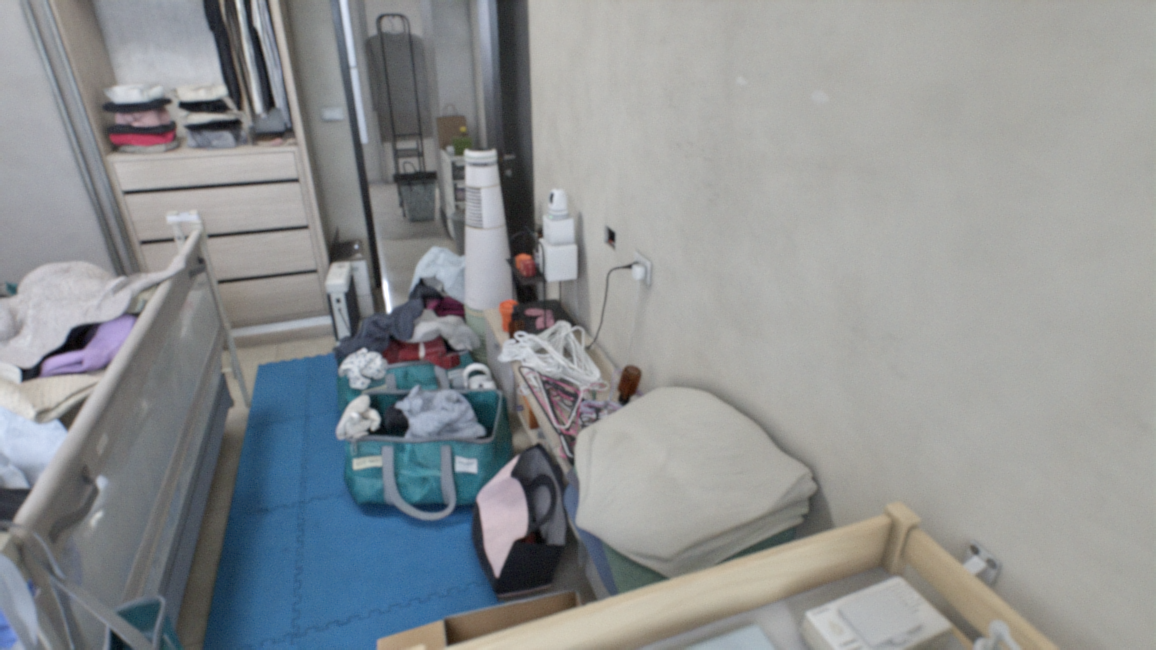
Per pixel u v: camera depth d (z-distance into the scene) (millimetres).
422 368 2735
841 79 1101
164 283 1936
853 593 1012
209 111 3080
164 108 3176
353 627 1874
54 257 2989
